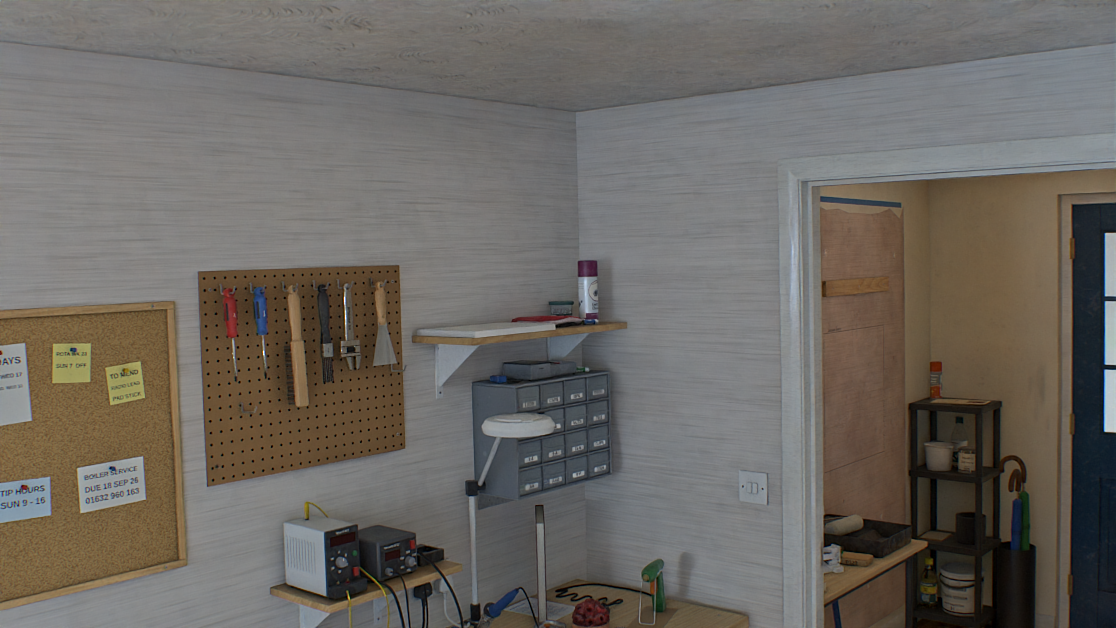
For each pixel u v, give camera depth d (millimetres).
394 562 2502
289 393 2439
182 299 2289
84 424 2118
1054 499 4996
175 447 2263
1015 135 2432
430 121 2817
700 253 3001
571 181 3249
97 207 2143
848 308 4638
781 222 2818
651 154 3089
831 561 3553
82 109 2115
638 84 2745
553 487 2969
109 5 1749
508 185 3043
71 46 2061
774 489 2890
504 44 2189
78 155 2111
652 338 3123
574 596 3102
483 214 2970
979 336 5188
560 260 3216
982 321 5175
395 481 2745
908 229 5127
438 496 2858
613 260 3199
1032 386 5037
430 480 2835
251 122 2410
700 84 2766
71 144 2100
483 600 2990
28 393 2032
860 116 2674
